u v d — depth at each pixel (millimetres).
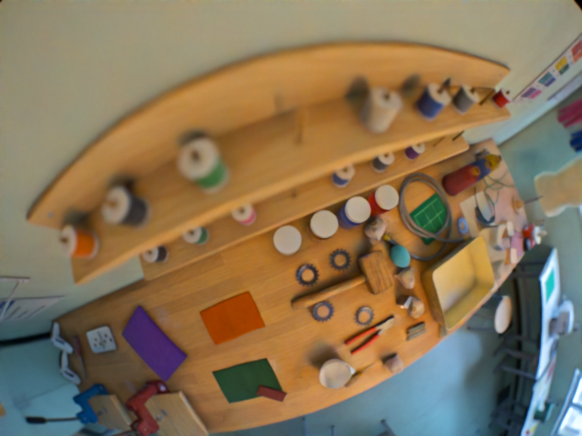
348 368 494
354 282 551
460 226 611
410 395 1263
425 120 163
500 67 126
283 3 69
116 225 145
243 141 156
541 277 708
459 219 610
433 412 1198
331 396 518
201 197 148
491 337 1315
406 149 297
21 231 94
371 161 302
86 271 137
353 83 147
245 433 1215
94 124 86
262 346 552
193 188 149
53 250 164
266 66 106
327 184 297
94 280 365
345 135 157
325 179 298
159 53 72
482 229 608
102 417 412
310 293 579
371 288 533
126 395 493
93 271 137
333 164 154
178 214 146
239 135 157
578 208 452
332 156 154
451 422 1137
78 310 550
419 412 1213
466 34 91
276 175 151
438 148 312
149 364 510
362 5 76
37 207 88
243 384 525
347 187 296
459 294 565
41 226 116
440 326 539
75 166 93
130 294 572
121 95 82
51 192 90
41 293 236
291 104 153
